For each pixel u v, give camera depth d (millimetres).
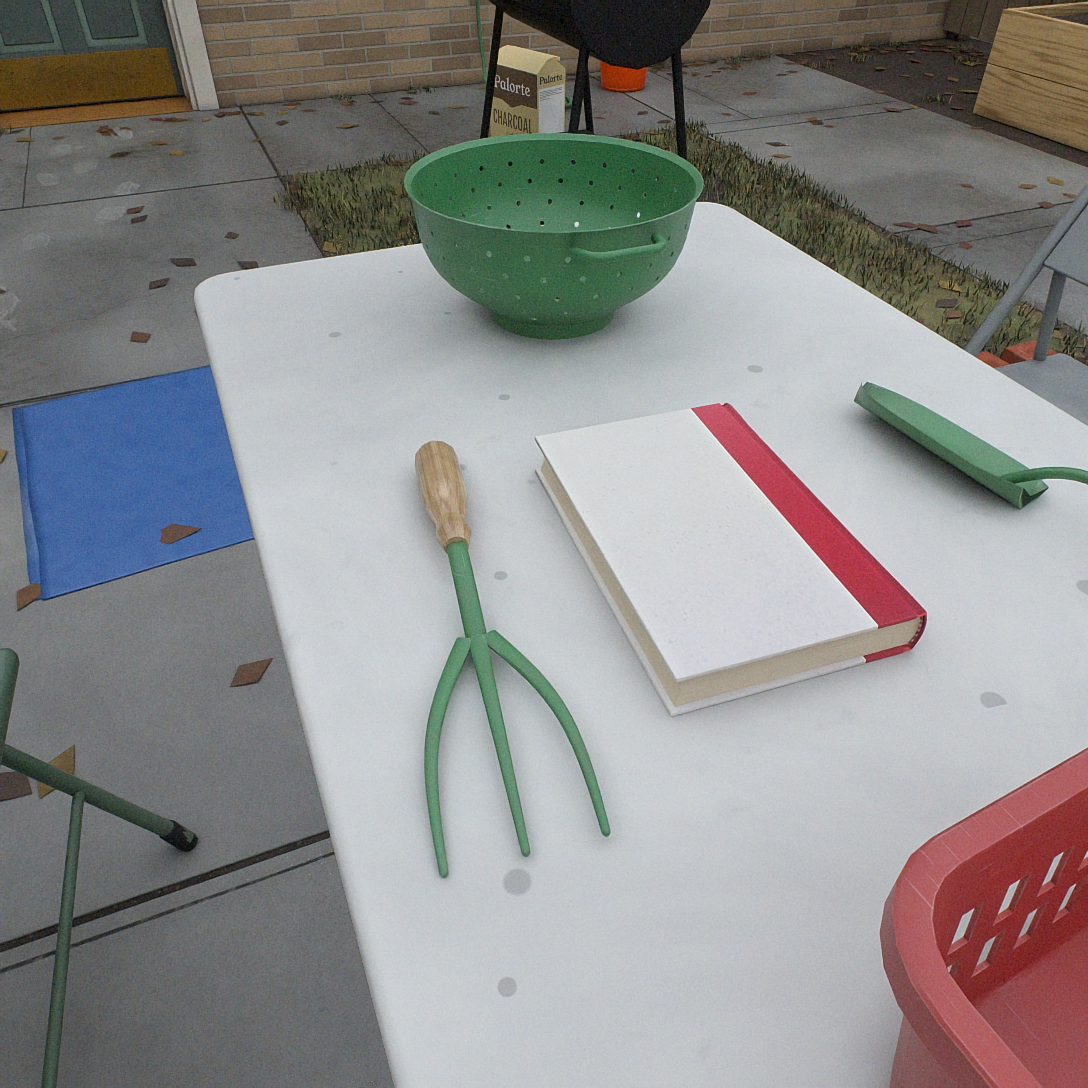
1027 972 347
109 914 1130
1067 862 305
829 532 515
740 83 4483
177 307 2478
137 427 1998
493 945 358
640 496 541
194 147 3624
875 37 5186
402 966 352
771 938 361
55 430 1985
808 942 360
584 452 578
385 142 3686
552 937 361
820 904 372
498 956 355
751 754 431
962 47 5104
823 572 488
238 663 1455
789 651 445
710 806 408
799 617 461
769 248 921
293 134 3771
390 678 467
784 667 459
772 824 401
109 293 2547
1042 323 1319
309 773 1290
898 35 5237
